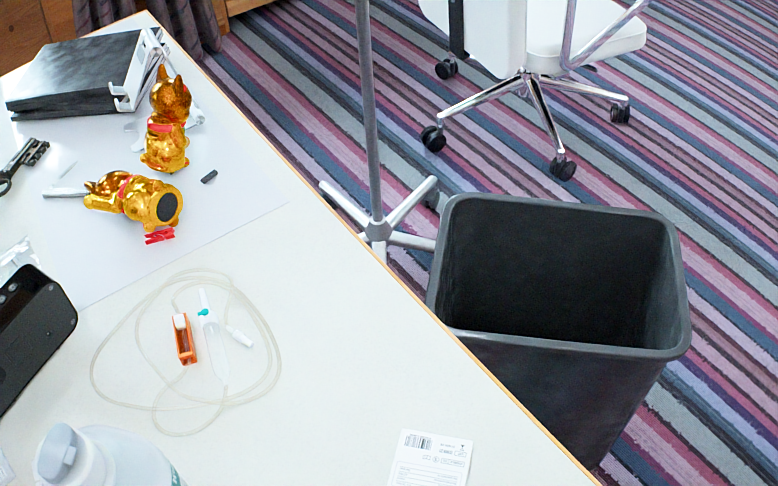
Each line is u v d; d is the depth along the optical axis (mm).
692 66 2301
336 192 1695
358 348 598
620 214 1054
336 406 556
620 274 1150
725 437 1268
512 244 1143
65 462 274
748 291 1548
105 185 688
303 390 567
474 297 1260
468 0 1583
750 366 1390
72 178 776
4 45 1908
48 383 565
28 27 1937
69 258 679
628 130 2014
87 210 733
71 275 662
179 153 746
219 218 719
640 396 976
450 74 2186
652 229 1058
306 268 667
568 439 1128
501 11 1464
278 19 2568
